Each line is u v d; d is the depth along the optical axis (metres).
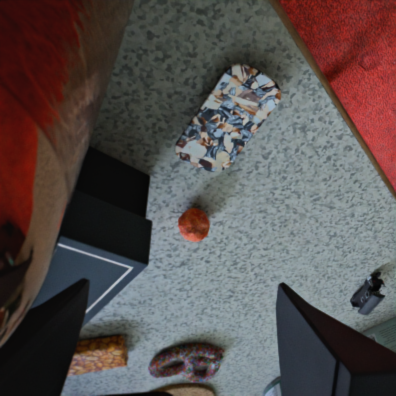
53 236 0.068
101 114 0.250
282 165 0.317
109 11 0.117
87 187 0.237
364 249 0.423
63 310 0.124
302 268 0.414
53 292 0.224
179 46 0.237
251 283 0.407
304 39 1.009
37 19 0.077
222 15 0.232
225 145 0.273
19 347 0.098
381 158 1.356
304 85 0.276
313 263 0.414
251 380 0.550
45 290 0.222
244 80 0.246
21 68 0.066
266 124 0.289
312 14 0.974
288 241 0.380
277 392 0.552
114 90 0.243
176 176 0.296
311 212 0.362
